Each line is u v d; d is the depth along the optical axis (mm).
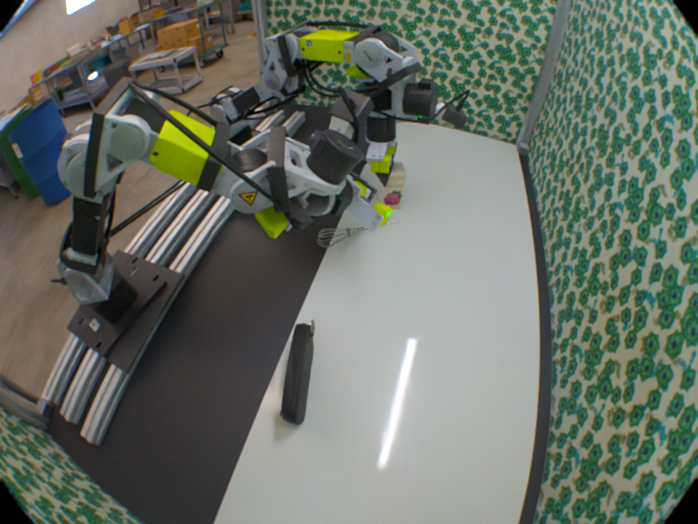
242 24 5900
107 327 432
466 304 516
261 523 306
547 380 426
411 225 628
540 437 370
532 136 773
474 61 704
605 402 270
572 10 447
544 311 506
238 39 4780
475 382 432
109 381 390
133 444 356
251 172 329
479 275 553
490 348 465
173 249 585
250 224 635
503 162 780
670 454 119
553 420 375
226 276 555
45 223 1851
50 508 120
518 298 521
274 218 382
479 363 451
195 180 305
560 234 529
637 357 239
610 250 348
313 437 388
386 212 444
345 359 460
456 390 426
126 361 407
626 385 242
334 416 407
